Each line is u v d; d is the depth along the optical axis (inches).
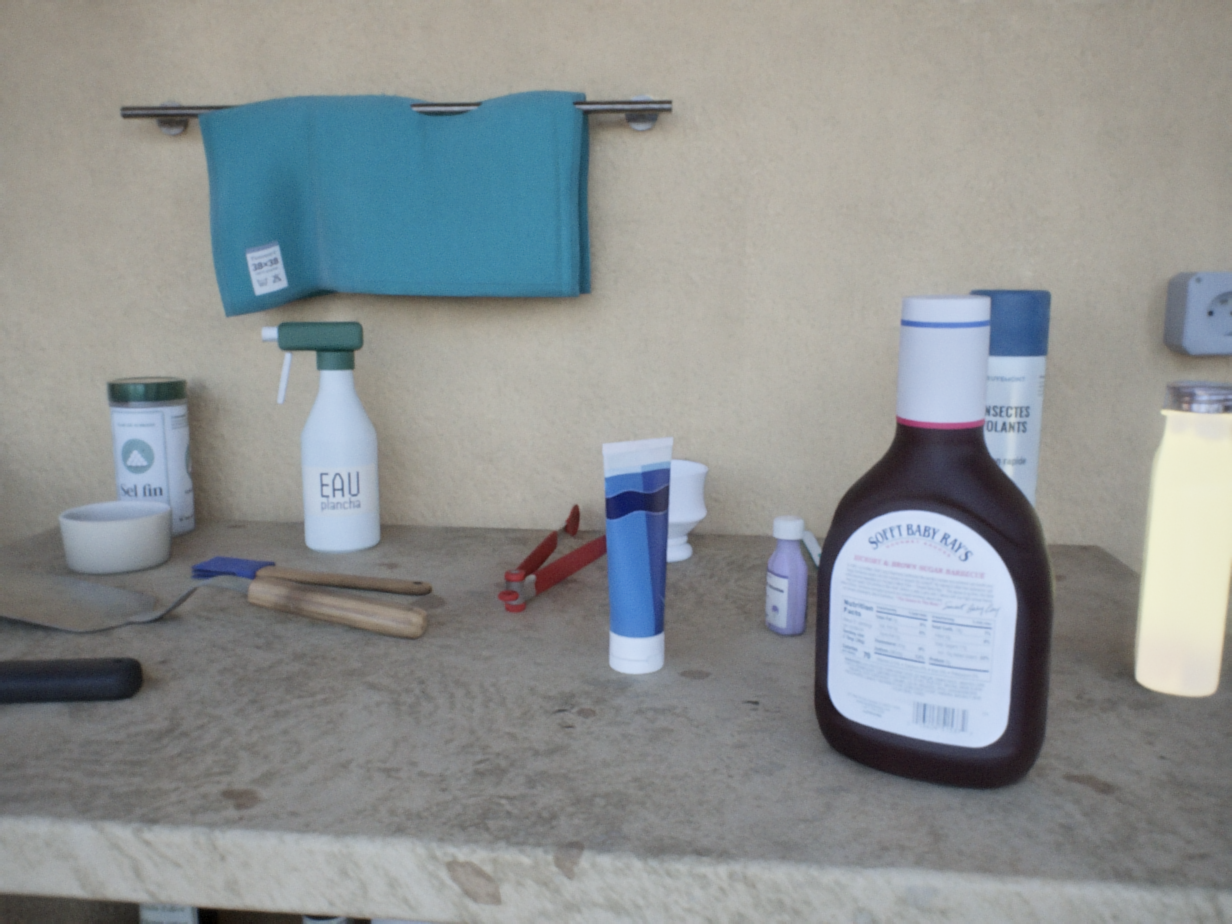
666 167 38.53
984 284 38.09
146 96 40.06
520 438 40.87
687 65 37.84
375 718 23.19
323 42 39.03
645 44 37.86
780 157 38.06
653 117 38.04
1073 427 38.64
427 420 41.13
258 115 37.19
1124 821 18.91
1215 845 18.11
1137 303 37.66
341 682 25.26
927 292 38.34
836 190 38.05
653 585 25.78
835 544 20.39
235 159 37.15
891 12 36.83
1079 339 38.08
